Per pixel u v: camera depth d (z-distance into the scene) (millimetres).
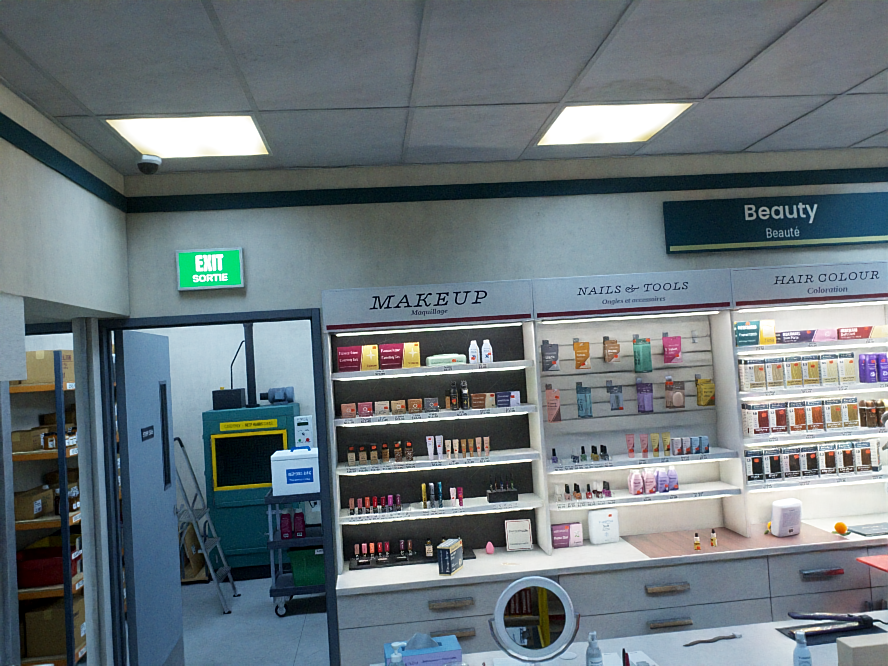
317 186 3800
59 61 2358
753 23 2402
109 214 3461
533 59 2583
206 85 2630
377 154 3640
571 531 3716
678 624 3408
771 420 3770
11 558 2558
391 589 3293
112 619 3601
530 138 3534
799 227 4023
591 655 2040
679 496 3679
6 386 2594
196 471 7157
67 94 2616
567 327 3881
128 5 2030
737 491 3710
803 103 3266
